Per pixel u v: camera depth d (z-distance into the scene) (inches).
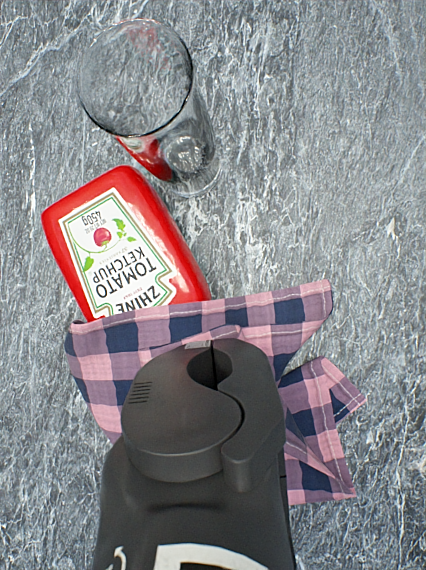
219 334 11.14
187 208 12.53
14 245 13.25
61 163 13.09
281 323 11.17
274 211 12.19
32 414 13.08
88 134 12.99
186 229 12.52
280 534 5.29
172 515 4.94
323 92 12.06
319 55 12.09
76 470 12.86
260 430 5.73
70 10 13.13
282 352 11.31
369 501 11.71
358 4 11.96
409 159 11.71
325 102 12.04
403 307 11.67
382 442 11.68
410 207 11.69
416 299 11.63
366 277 11.81
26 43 13.31
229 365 8.28
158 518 4.94
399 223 11.72
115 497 5.56
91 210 10.86
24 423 13.11
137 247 10.76
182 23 12.64
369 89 11.89
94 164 12.94
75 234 10.94
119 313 10.50
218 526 4.81
